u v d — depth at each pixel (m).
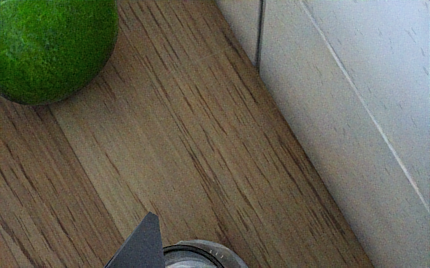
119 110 0.423
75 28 0.379
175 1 0.430
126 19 0.429
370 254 0.399
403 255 0.332
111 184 0.419
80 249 0.415
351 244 0.414
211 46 0.427
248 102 0.423
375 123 0.268
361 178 0.329
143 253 0.132
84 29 0.381
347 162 0.337
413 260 0.321
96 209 0.417
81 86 0.397
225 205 0.417
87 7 0.382
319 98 0.322
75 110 0.424
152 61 0.426
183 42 0.427
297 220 0.415
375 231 0.359
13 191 0.419
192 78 0.425
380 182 0.303
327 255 0.413
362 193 0.342
